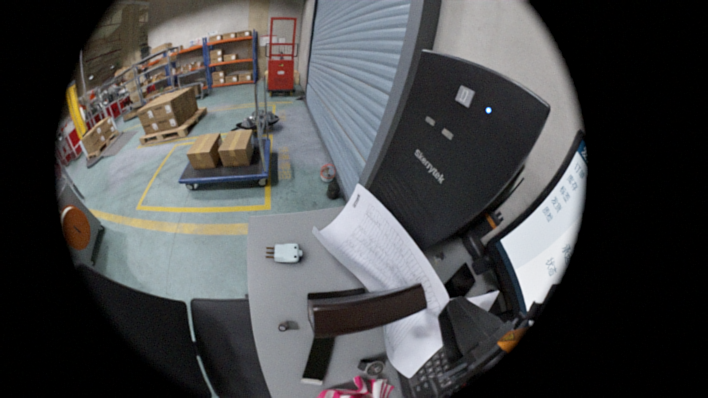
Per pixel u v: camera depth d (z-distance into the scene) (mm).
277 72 2941
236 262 775
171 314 151
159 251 620
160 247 647
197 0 1968
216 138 1197
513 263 92
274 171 1463
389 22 519
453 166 125
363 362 101
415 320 145
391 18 497
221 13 2786
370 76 817
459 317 53
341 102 1278
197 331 186
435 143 147
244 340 221
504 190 235
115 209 615
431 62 125
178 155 1453
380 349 121
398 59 557
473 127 96
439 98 130
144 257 515
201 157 1053
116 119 2604
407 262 180
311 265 254
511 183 211
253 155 1355
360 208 309
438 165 145
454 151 122
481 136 89
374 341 136
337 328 73
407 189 199
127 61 1816
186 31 2674
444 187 137
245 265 775
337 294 209
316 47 2000
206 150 1051
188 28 2630
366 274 179
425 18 313
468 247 250
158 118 1470
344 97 1202
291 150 1755
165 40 2442
